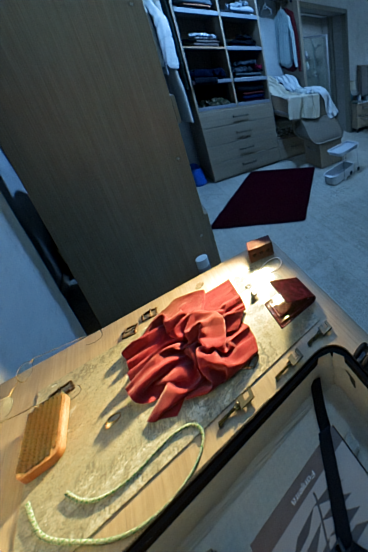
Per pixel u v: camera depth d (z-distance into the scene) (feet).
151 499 1.262
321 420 1.504
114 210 3.992
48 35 3.159
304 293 2.231
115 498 1.263
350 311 4.595
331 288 5.062
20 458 1.336
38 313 2.536
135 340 1.898
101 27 3.474
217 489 1.172
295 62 10.844
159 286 4.704
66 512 1.226
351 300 4.804
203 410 1.575
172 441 1.449
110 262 4.094
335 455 1.274
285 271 2.607
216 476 1.154
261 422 1.297
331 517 1.102
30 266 2.717
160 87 4.087
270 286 2.428
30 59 3.098
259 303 2.261
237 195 8.493
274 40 11.805
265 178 9.704
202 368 1.720
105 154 3.777
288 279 2.376
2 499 1.270
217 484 1.166
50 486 1.302
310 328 2.044
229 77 9.210
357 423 1.488
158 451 1.412
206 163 9.695
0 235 2.400
